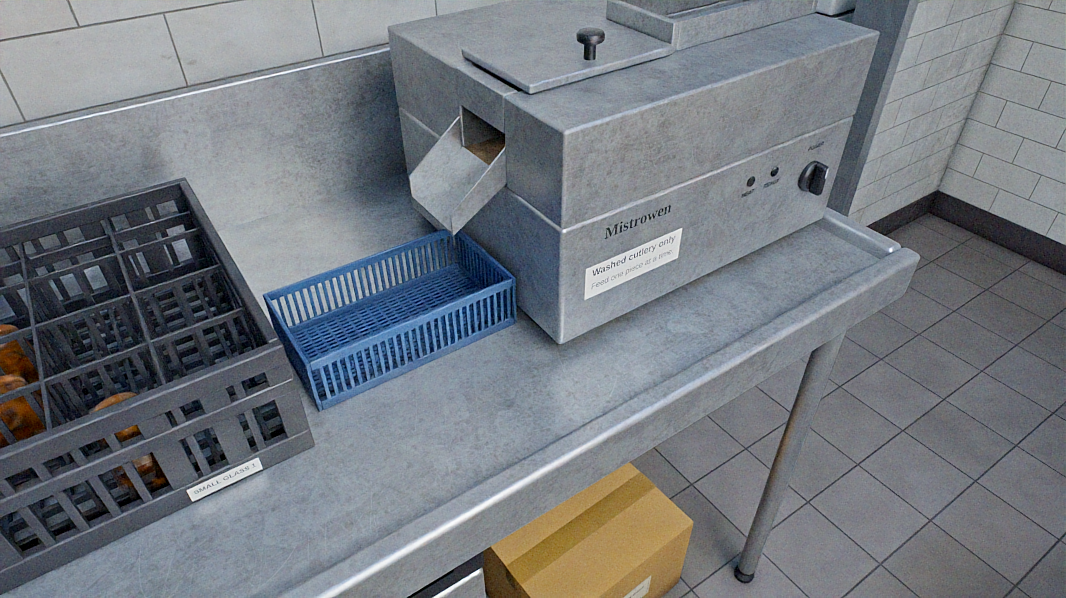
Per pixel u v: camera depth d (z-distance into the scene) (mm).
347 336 863
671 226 820
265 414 751
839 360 2067
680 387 762
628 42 802
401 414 766
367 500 679
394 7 1064
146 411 593
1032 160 2341
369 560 604
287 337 763
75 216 838
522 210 772
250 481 699
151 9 885
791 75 799
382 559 606
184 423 623
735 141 804
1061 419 1875
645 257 823
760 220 930
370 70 1073
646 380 802
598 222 740
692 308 903
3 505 563
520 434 741
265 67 1002
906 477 1734
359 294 937
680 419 788
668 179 770
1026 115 2307
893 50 1947
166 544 644
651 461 1785
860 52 855
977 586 1507
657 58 793
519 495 671
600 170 699
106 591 609
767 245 1015
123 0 863
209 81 969
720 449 1812
